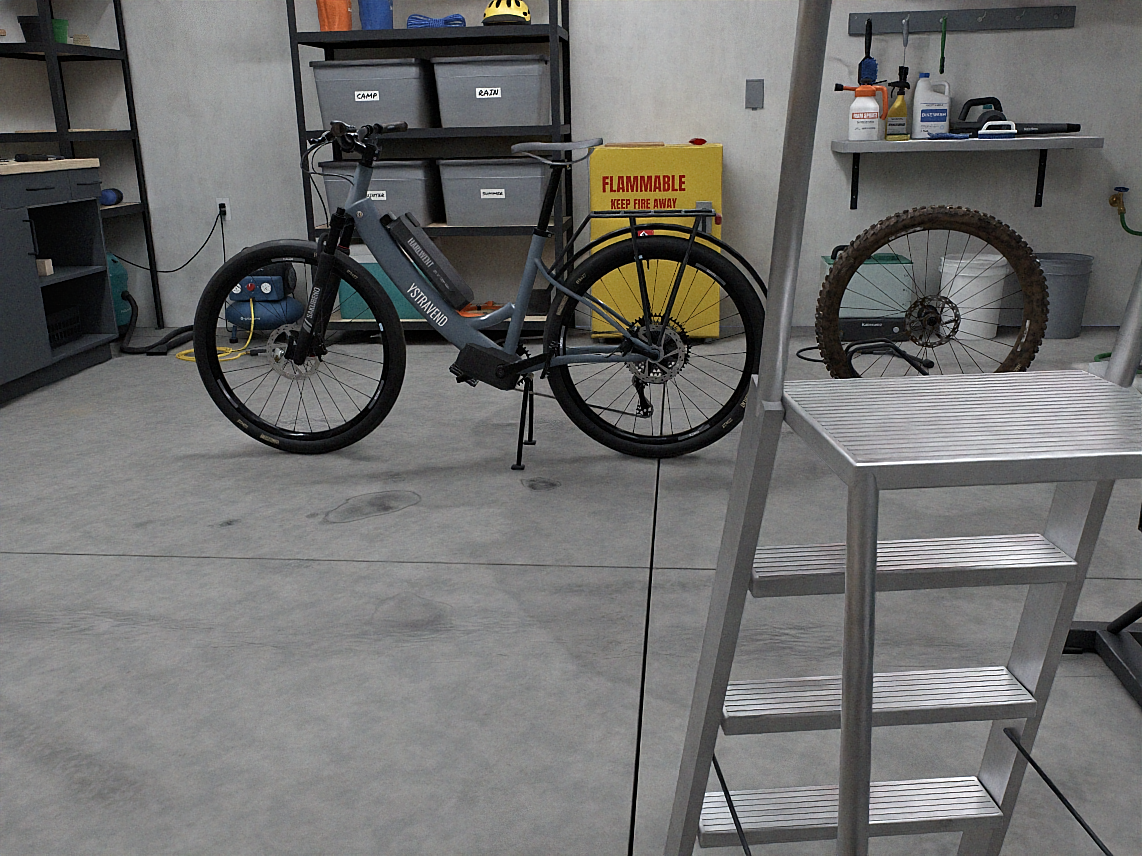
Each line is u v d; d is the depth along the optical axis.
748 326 3.102
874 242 3.350
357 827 1.578
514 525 2.744
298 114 4.717
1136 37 4.716
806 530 2.667
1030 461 0.753
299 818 1.602
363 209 3.109
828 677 1.213
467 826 1.575
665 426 3.594
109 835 1.573
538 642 2.126
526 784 1.671
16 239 4.063
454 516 2.817
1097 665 1.988
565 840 1.539
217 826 1.588
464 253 5.328
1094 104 4.814
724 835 1.254
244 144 5.288
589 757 1.738
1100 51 4.748
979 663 2.005
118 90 5.277
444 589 2.377
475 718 1.860
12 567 2.553
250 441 3.533
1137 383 4.011
